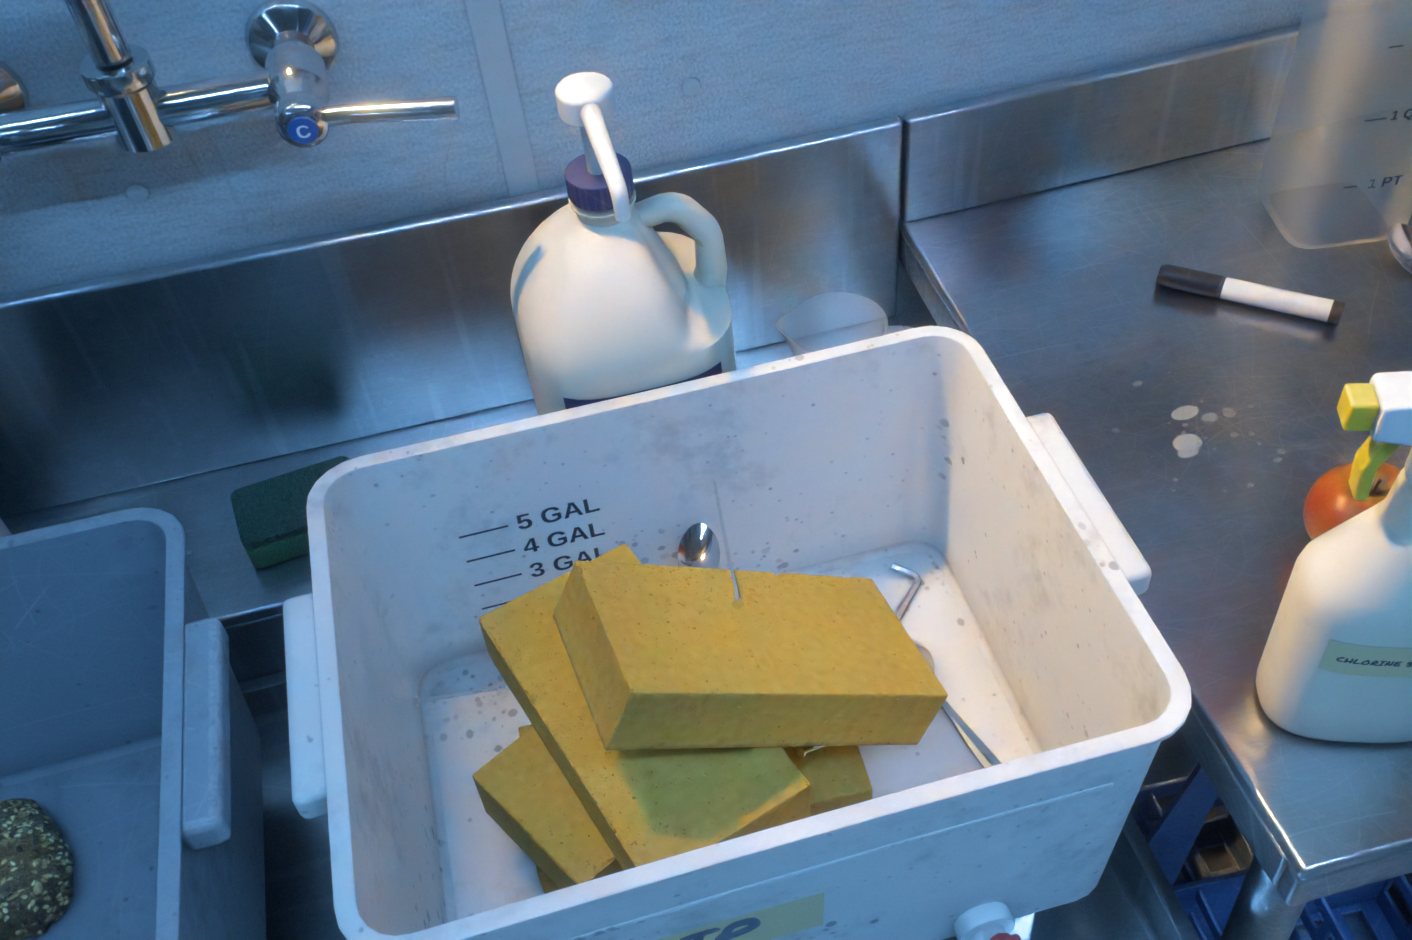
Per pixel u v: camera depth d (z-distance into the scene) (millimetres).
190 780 770
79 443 1111
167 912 715
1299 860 766
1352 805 787
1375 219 1142
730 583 886
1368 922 1436
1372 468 680
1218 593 892
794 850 743
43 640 954
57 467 1122
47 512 1146
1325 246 1123
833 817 726
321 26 937
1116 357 1050
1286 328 1060
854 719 858
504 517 991
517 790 890
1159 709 790
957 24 1077
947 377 1004
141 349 1065
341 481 925
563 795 885
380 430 1183
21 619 937
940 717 1016
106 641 970
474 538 997
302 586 1075
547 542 1019
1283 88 1191
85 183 979
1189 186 1189
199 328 1066
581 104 865
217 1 917
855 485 1067
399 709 964
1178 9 1125
